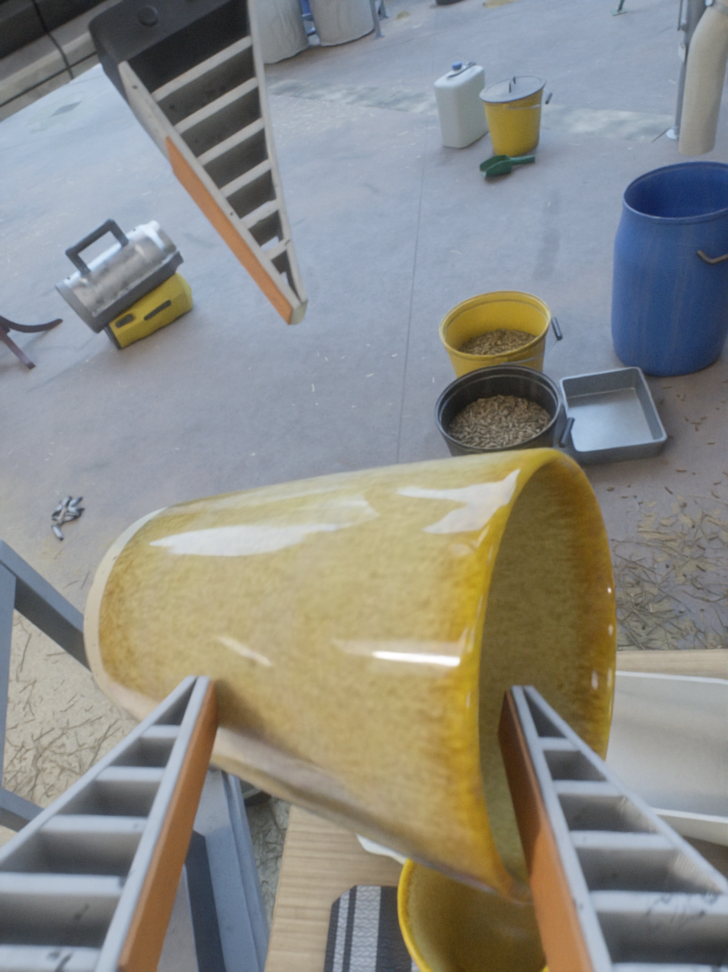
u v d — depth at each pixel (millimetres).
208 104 162
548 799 96
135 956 78
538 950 371
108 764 100
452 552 97
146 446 2236
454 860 98
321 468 1942
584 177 2721
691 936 84
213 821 1101
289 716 109
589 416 1808
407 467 126
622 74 3340
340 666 102
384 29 5107
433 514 105
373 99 4043
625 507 1580
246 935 976
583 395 1866
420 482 115
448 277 2470
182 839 98
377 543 107
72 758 1501
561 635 157
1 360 2950
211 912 987
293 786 116
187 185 159
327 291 2628
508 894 99
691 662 470
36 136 5648
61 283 2531
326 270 2746
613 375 1814
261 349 2463
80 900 82
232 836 1077
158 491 2061
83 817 91
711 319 1674
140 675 140
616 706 439
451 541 99
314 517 121
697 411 1724
